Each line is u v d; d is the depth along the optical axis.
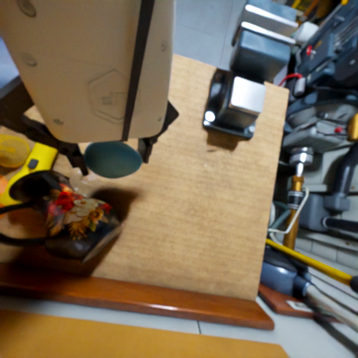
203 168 0.294
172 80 0.299
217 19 1.343
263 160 0.310
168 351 0.161
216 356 0.167
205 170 0.294
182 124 0.295
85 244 0.177
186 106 0.299
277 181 1.213
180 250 0.277
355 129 0.750
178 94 0.298
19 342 0.140
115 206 0.270
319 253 0.967
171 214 0.280
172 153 0.289
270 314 0.280
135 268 0.266
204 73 0.308
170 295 0.248
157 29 0.081
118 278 0.262
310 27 0.858
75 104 0.091
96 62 0.079
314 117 0.803
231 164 0.301
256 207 0.301
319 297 0.283
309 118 0.823
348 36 0.696
